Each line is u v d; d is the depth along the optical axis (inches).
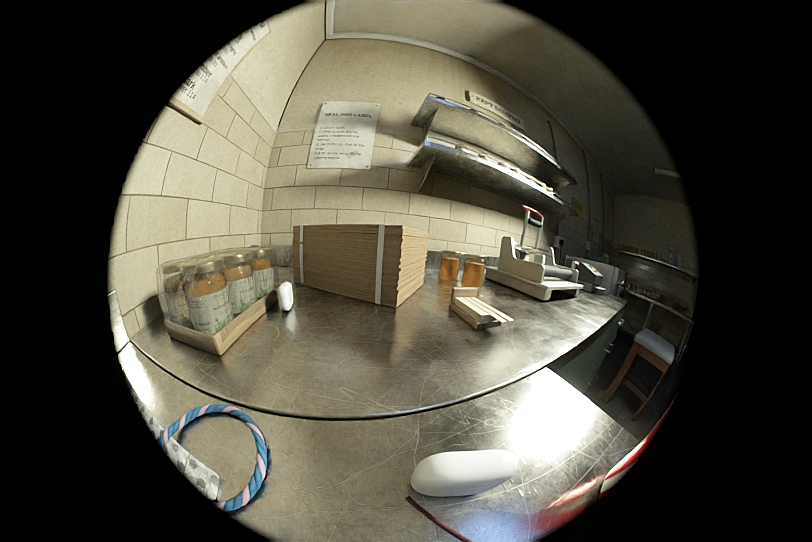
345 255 14.22
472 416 4.51
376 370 6.72
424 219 30.07
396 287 13.17
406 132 25.02
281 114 17.88
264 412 3.58
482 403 5.04
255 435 2.36
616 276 24.78
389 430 4.02
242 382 4.17
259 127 13.85
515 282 21.62
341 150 23.45
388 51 17.17
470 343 9.16
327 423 3.89
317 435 3.37
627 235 49.32
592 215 46.59
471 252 33.96
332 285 15.29
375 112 22.55
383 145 24.99
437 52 18.87
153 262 3.61
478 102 25.00
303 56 10.91
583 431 2.34
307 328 9.12
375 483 2.26
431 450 3.36
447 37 13.01
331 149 22.97
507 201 33.34
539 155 24.01
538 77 16.70
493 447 3.19
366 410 4.68
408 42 15.94
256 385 4.36
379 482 2.30
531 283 18.54
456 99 24.76
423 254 19.14
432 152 20.57
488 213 32.85
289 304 10.55
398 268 12.87
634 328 42.22
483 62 19.92
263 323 8.57
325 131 21.65
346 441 3.42
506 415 4.32
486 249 34.72
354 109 21.48
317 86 17.84
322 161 23.20
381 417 4.60
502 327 11.10
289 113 18.59
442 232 31.46
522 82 22.29
